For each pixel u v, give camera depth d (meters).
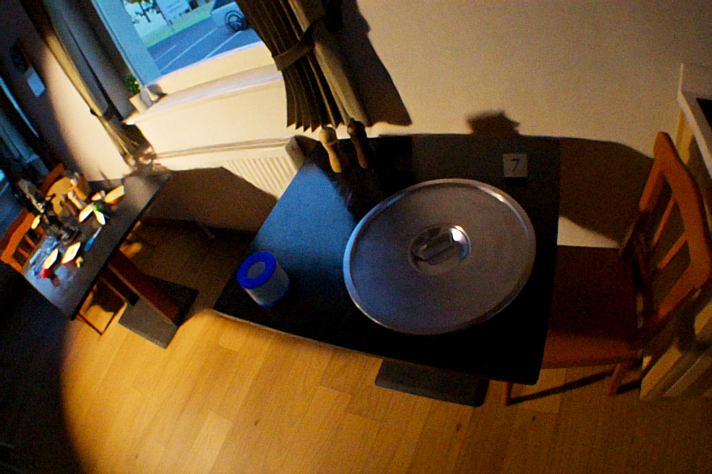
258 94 1.441
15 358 2.448
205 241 2.475
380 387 1.481
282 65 1.136
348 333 0.811
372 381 1.509
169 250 2.558
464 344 0.713
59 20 1.244
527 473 1.070
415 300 0.789
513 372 0.642
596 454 1.012
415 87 1.187
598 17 0.754
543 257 0.776
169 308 1.978
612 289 0.954
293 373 1.639
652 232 1.183
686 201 0.605
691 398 0.865
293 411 1.514
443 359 0.707
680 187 0.634
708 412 0.880
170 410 1.672
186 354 1.887
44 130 2.459
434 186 0.984
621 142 1.013
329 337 0.818
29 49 1.627
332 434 1.400
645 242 1.261
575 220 1.348
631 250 0.963
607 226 1.297
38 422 1.840
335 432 1.403
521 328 0.693
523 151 1.004
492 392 1.321
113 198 1.674
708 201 0.637
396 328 0.748
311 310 0.880
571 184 1.232
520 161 0.928
